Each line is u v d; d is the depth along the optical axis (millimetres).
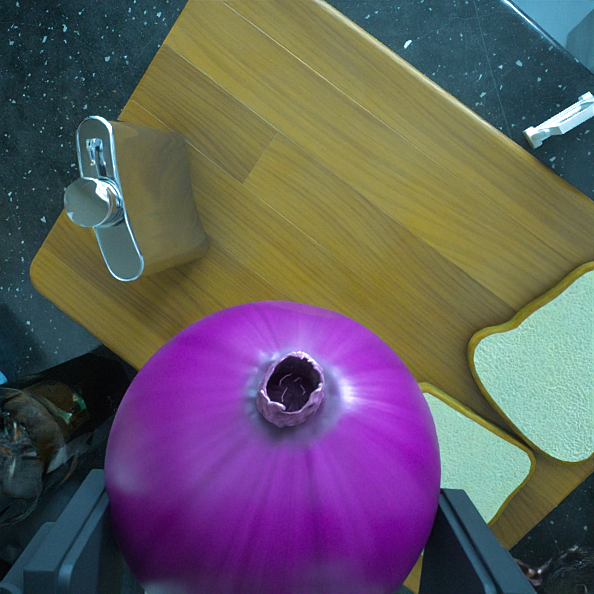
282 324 120
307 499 102
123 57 450
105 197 301
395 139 385
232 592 105
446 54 402
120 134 320
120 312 452
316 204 404
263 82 396
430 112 377
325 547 103
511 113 400
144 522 110
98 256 447
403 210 393
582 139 394
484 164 377
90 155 311
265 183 409
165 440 110
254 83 398
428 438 119
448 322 400
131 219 323
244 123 404
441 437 404
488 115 404
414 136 382
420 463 114
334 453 104
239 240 421
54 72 464
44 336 512
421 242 394
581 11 1154
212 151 413
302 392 106
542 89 393
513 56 393
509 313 391
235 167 411
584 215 370
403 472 110
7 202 495
